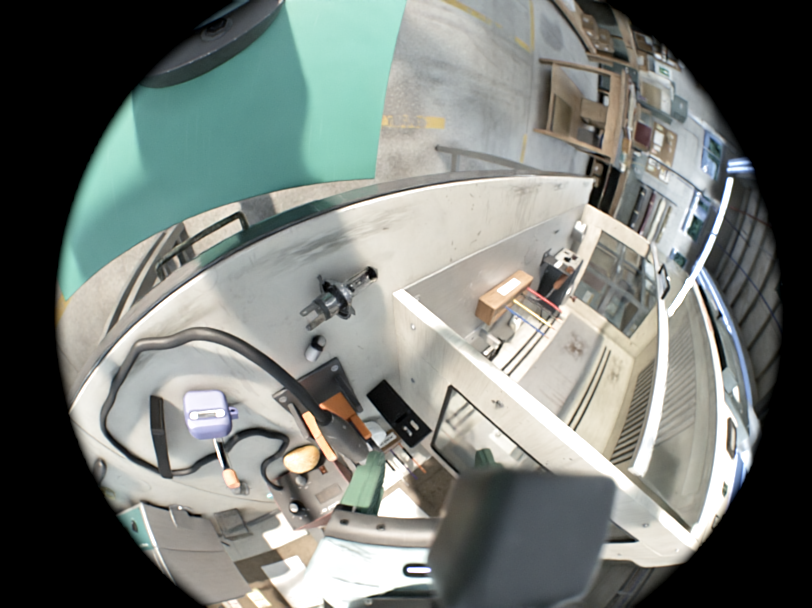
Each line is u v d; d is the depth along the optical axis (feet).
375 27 0.321
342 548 0.183
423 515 1.827
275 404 0.796
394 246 0.788
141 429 0.291
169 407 0.402
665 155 5.657
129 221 0.219
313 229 0.551
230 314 0.493
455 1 1.136
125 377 0.221
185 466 0.504
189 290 0.367
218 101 0.248
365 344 0.995
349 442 0.701
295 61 0.307
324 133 0.569
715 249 5.045
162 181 0.266
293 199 2.767
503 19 1.691
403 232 0.776
